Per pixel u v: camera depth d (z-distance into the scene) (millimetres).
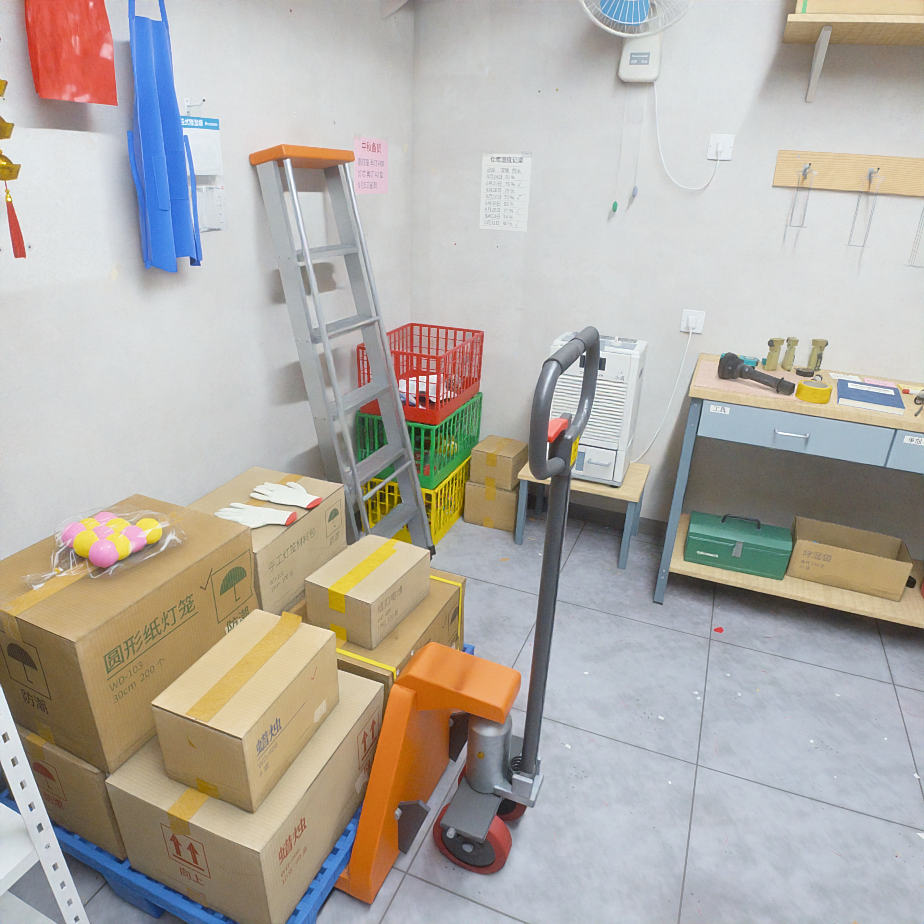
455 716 1629
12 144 1234
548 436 960
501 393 2991
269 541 1594
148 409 1695
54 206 1344
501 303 2836
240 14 1710
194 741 1118
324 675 1318
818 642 2274
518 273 2760
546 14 2359
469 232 2776
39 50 1170
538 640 1250
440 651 1426
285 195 2042
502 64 2481
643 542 2892
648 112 2352
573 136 2481
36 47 1166
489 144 2611
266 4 1791
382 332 2301
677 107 2311
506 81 2499
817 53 1942
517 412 2995
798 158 2211
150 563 1301
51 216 1342
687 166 2369
